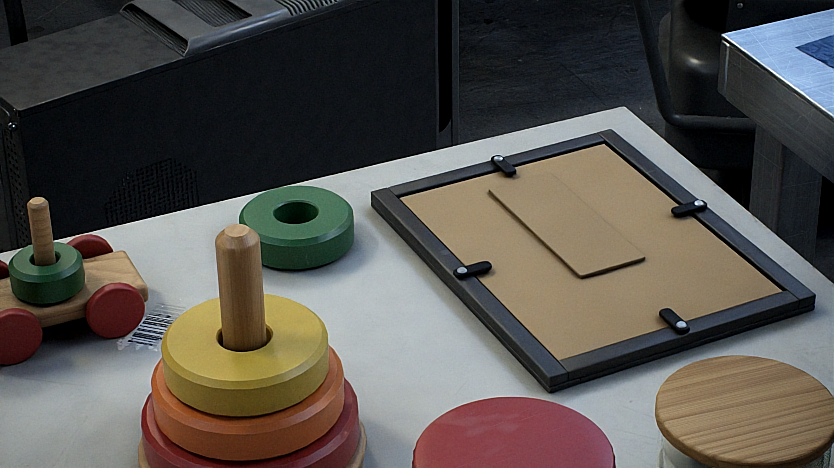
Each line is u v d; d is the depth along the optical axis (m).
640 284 1.159
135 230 1.239
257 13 2.347
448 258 1.184
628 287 1.157
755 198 1.381
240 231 0.967
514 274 1.171
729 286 1.156
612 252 1.184
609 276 1.167
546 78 3.265
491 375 1.101
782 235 1.370
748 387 0.924
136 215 2.535
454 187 1.259
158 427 1.009
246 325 0.984
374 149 2.526
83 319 1.155
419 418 1.068
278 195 1.229
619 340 1.111
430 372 1.104
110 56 2.290
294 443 0.984
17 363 1.117
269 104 2.391
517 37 3.397
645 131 1.337
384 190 1.254
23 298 1.123
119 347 1.129
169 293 1.177
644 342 1.106
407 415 1.071
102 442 1.055
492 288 1.158
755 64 1.318
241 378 0.969
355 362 1.114
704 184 1.276
